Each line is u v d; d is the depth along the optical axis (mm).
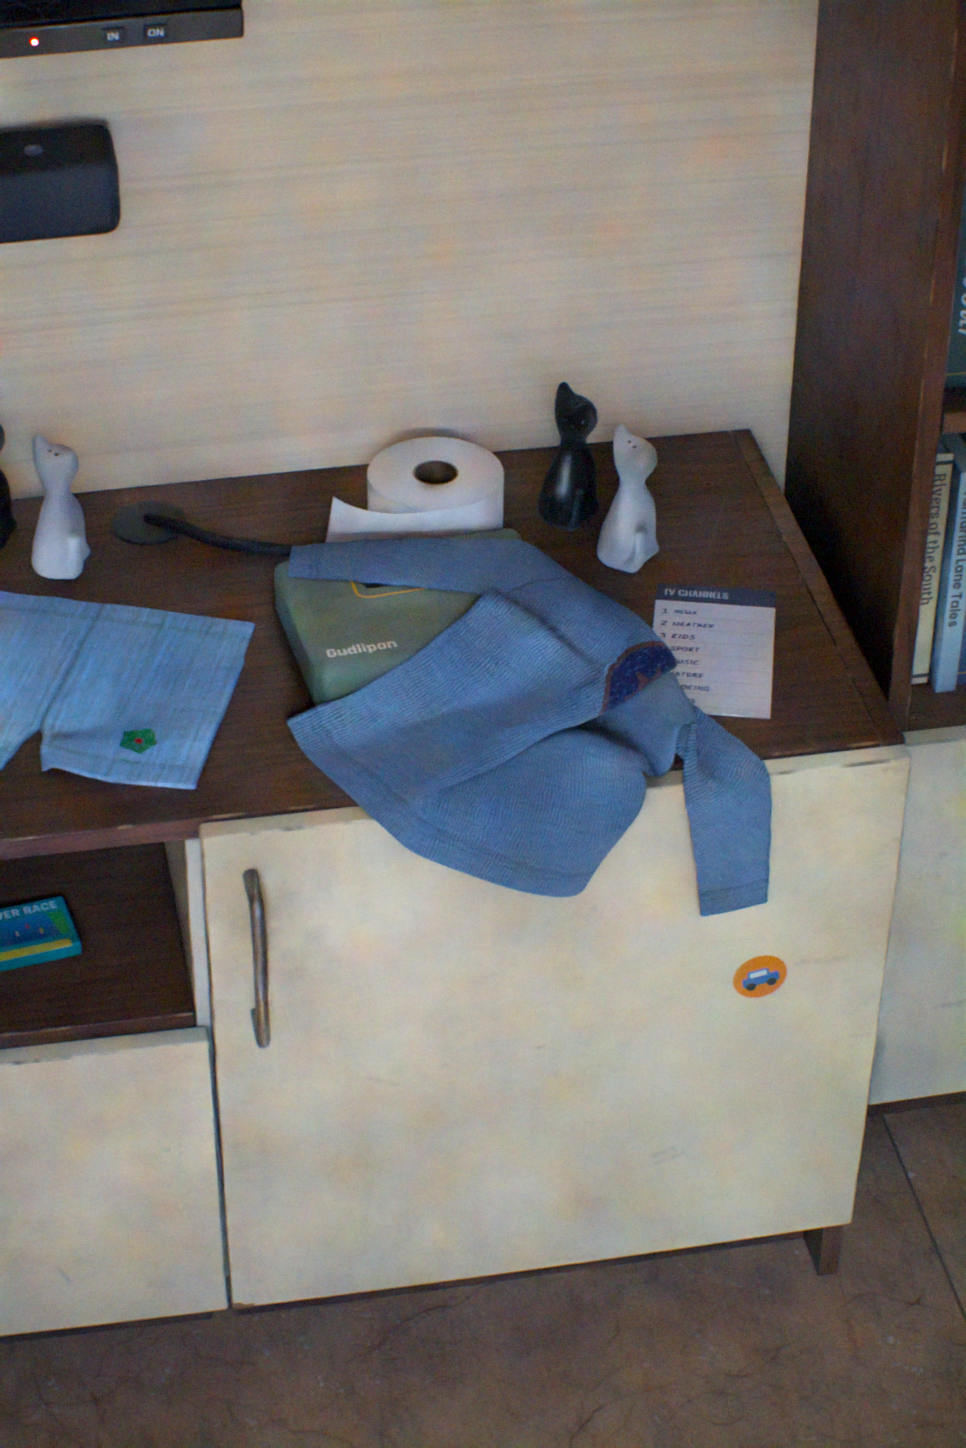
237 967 2145
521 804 2102
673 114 2315
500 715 2142
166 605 2288
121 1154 2233
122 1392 2390
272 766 2132
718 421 2493
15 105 2204
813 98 2321
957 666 2340
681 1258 2516
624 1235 2391
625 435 2283
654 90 2299
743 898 2185
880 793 2164
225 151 2261
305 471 2439
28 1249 2275
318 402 2409
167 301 2328
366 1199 2310
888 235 2178
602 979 2220
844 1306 2473
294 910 2124
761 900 2193
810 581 2322
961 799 2360
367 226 2323
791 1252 2522
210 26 2091
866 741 2162
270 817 2089
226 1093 2216
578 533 2371
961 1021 2508
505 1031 2232
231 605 2288
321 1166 2280
